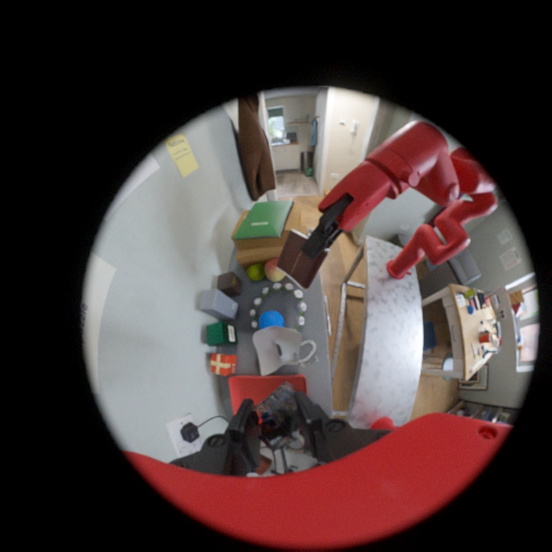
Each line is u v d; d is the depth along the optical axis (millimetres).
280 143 1317
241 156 293
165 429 103
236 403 315
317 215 1614
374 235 1290
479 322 506
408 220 962
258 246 368
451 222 193
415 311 536
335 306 1274
